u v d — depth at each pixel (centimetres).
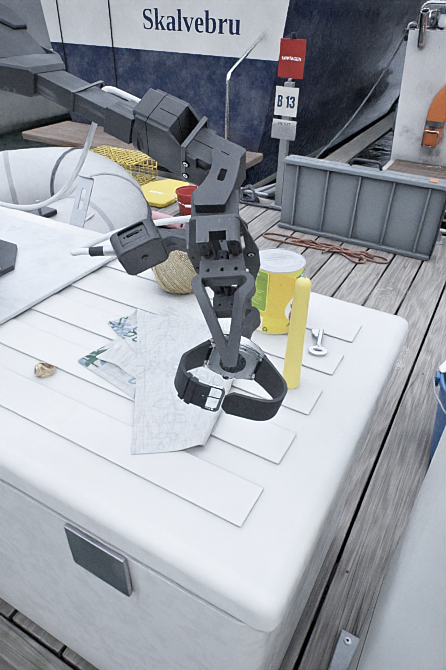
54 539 56.8
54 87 52.2
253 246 43.9
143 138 49.8
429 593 35.3
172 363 63.1
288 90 236.8
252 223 250.4
